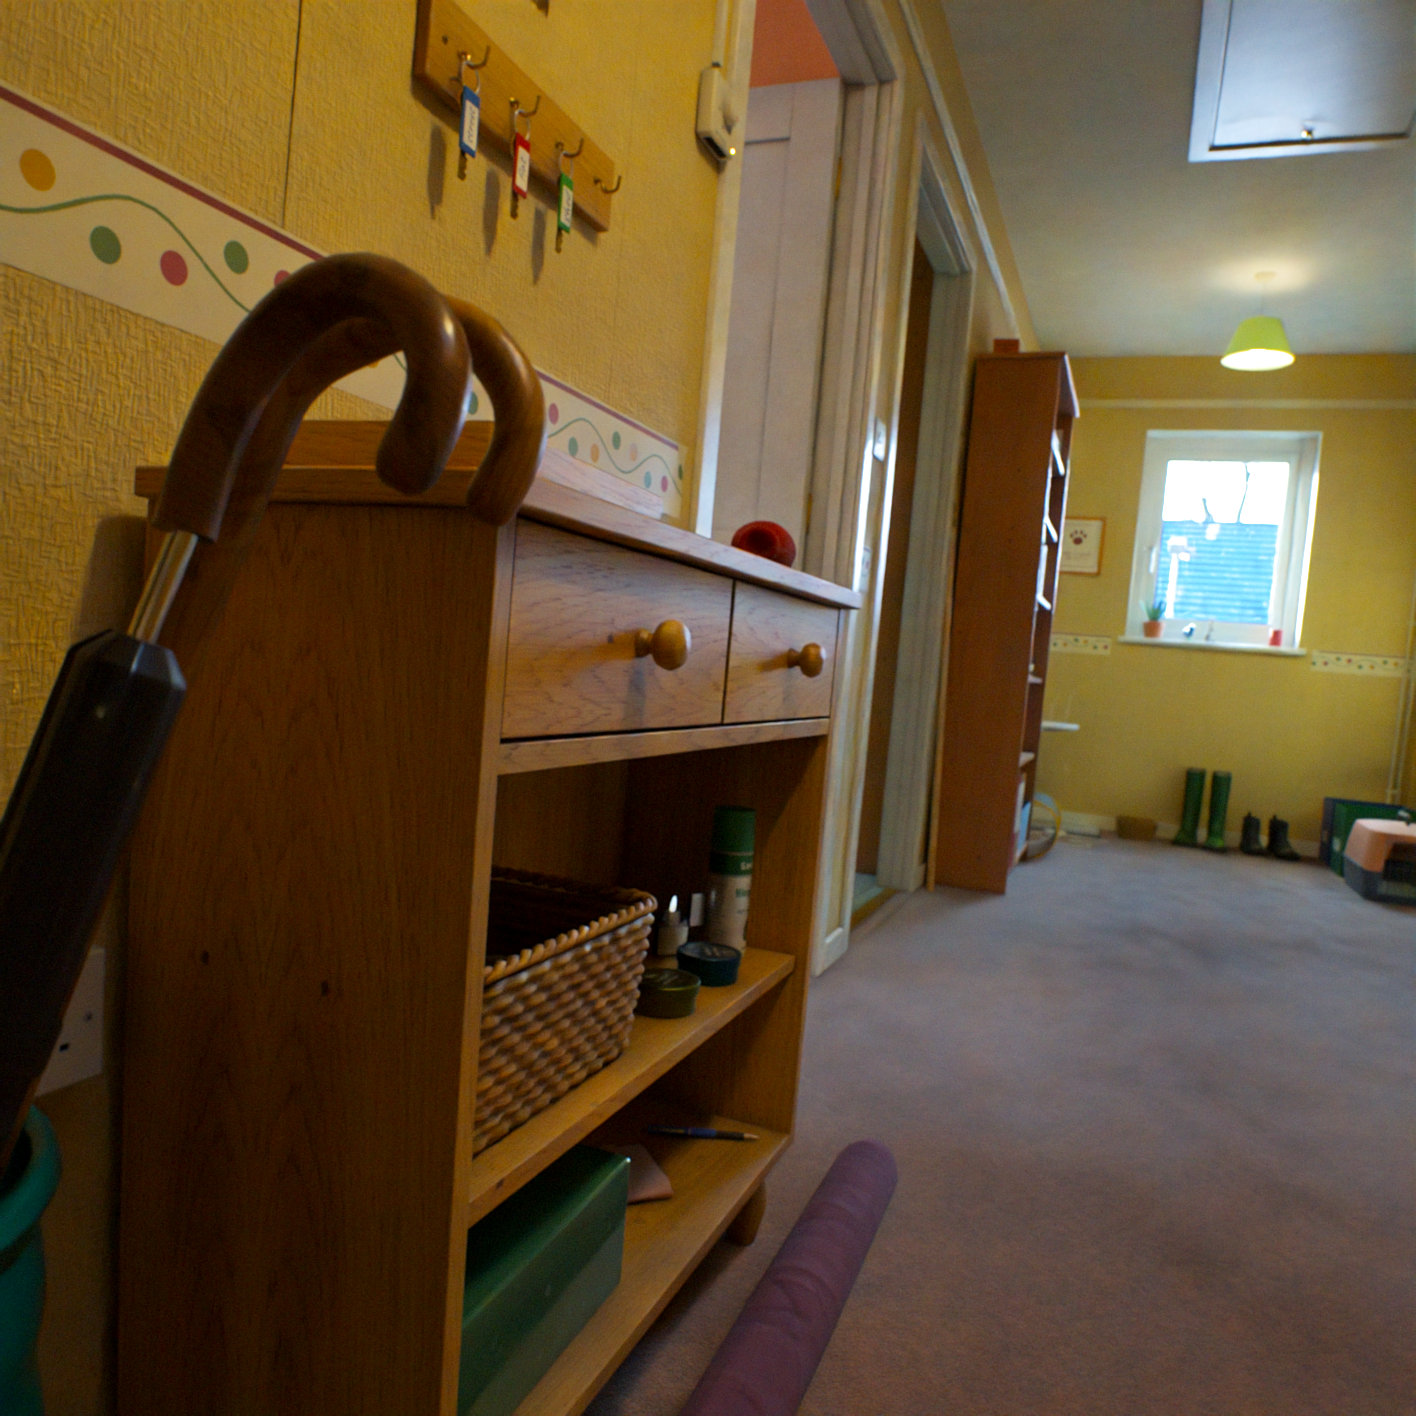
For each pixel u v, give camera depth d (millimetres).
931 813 3510
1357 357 4961
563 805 1207
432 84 897
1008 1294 1218
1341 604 5025
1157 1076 1967
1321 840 4988
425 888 603
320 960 634
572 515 616
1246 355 4280
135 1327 710
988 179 3507
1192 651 5282
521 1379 776
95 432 658
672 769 1333
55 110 608
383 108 862
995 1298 1208
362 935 622
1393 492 4926
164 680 403
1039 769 5580
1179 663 5306
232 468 417
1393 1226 1443
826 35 2137
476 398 1025
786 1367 947
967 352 3383
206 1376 685
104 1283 727
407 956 610
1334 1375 1103
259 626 644
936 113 2708
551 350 1141
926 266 3575
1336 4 2488
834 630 1233
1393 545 4934
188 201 701
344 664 620
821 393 2367
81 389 646
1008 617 3523
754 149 2374
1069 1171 1548
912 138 2502
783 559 1068
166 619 440
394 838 610
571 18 1103
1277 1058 2117
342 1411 642
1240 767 5216
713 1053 1325
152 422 696
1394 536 4931
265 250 766
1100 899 3617
